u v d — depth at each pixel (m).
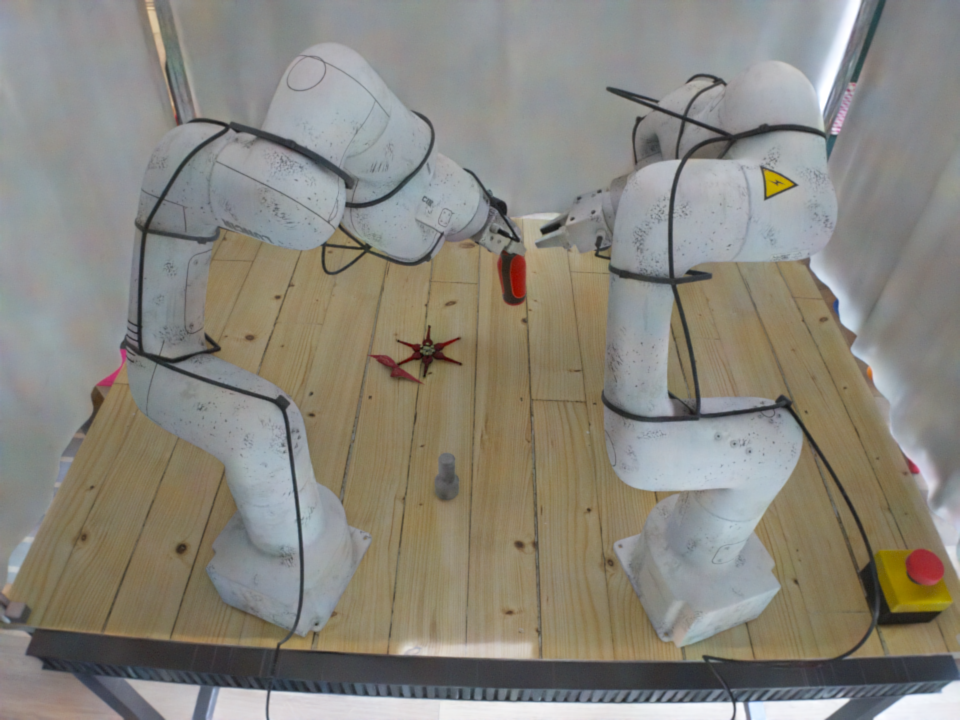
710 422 0.551
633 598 0.739
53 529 0.769
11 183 0.719
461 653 0.690
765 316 1.095
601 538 0.793
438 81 1.110
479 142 1.191
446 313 1.072
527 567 0.763
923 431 0.859
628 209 0.504
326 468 0.851
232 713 1.409
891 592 0.696
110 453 0.853
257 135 0.487
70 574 0.729
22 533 0.752
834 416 0.942
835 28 1.014
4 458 0.709
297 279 1.122
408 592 0.736
